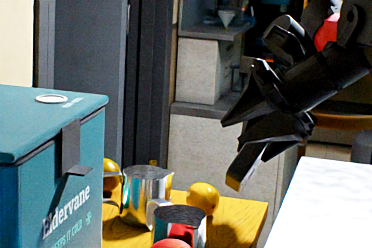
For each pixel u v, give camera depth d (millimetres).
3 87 1050
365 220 1281
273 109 923
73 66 2559
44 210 854
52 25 1560
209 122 2657
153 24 2472
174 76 2708
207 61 2669
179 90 2721
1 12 1352
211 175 2702
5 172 767
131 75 2547
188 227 990
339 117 4092
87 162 980
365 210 1328
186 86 2711
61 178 896
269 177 2648
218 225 1203
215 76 2678
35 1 1490
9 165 768
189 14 2757
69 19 2525
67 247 940
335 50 923
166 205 1056
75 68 2558
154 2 2453
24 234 805
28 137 817
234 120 950
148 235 1150
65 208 918
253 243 1160
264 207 1292
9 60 1409
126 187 1171
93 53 2521
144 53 2503
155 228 1011
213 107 2677
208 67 2673
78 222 971
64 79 2583
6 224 782
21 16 1436
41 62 1528
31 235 824
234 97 2847
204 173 2707
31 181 809
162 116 2556
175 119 2687
